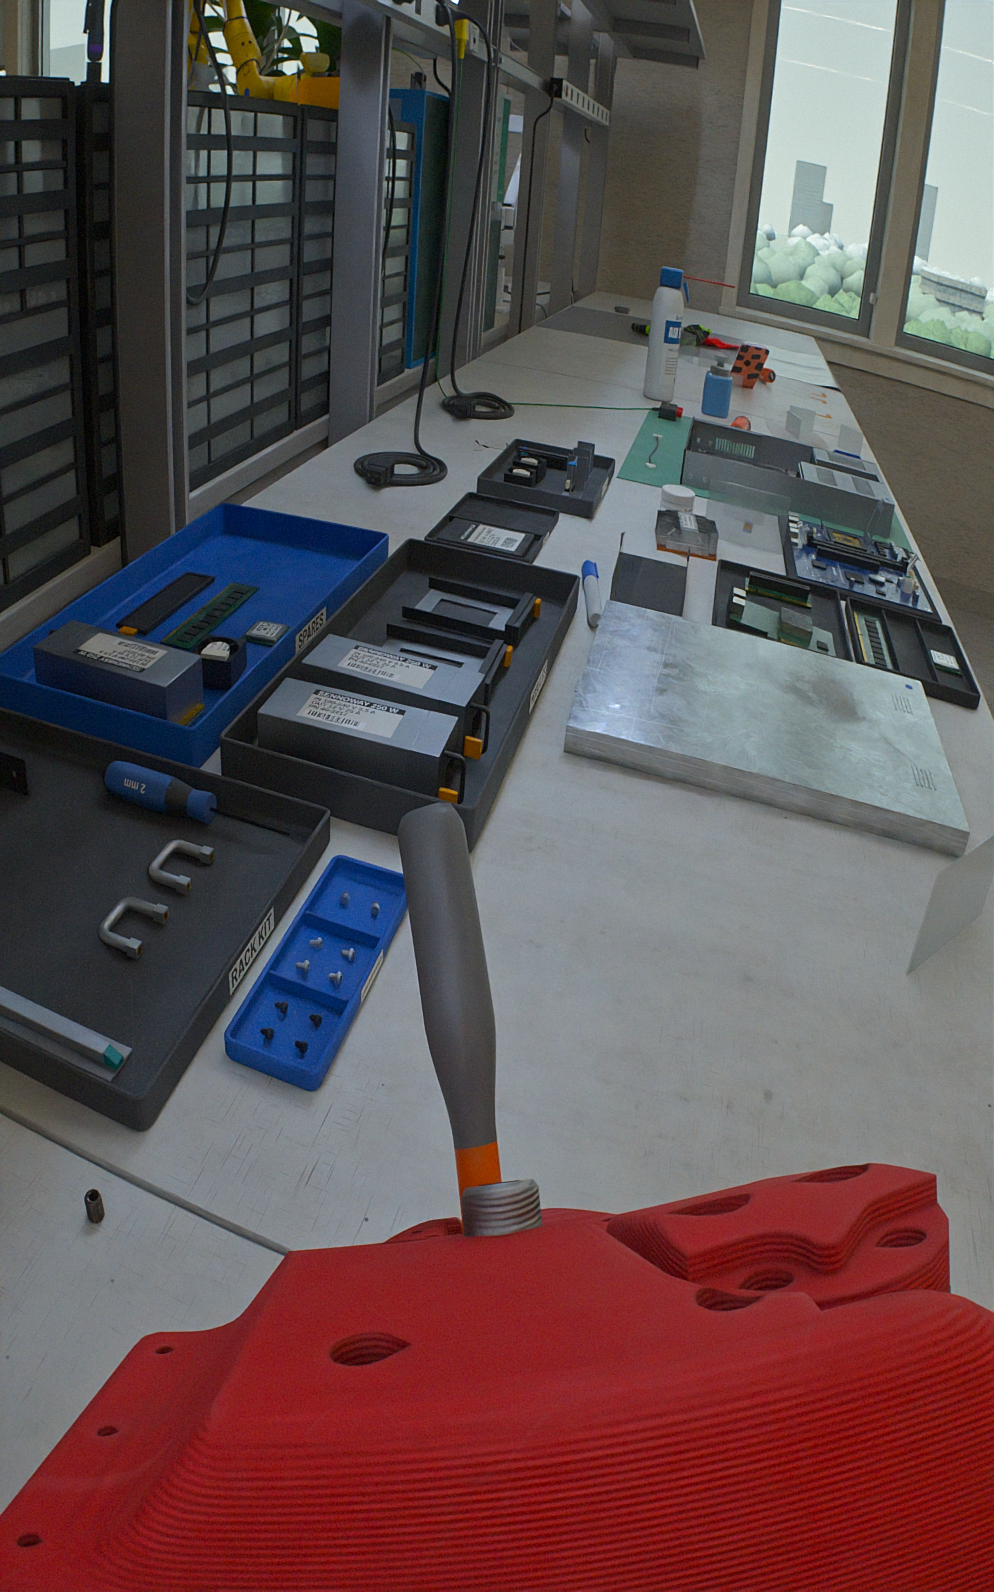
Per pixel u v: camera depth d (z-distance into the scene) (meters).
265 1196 0.401
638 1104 0.460
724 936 0.566
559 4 2.166
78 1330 0.339
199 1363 0.065
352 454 1.320
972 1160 0.436
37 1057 0.422
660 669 0.802
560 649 0.863
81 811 0.603
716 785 0.693
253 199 1.143
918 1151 0.441
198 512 1.153
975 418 3.459
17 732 0.663
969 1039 0.505
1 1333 0.331
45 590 0.887
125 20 0.773
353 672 0.692
